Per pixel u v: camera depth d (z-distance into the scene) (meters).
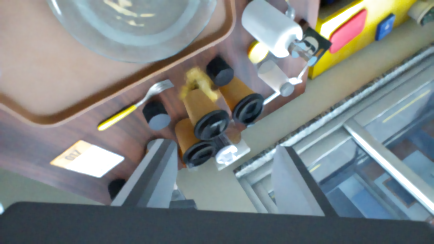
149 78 0.470
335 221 0.050
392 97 0.935
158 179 0.082
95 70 0.422
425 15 0.929
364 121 0.906
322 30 0.774
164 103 0.571
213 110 0.534
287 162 0.097
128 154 0.636
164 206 0.093
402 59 0.961
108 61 0.422
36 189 0.972
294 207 0.084
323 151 0.912
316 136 0.905
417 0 0.958
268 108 0.853
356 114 0.927
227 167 0.866
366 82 0.938
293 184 0.086
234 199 0.803
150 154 0.096
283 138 0.845
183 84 0.559
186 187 0.856
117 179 0.688
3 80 0.359
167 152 0.100
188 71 0.538
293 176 0.087
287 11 0.563
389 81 0.957
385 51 0.997
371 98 0.943
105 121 0.512
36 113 0.420
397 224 0.050
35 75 0.377
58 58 0.377
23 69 0.362
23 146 0.458
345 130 0.939
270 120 0.932
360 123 0.905
